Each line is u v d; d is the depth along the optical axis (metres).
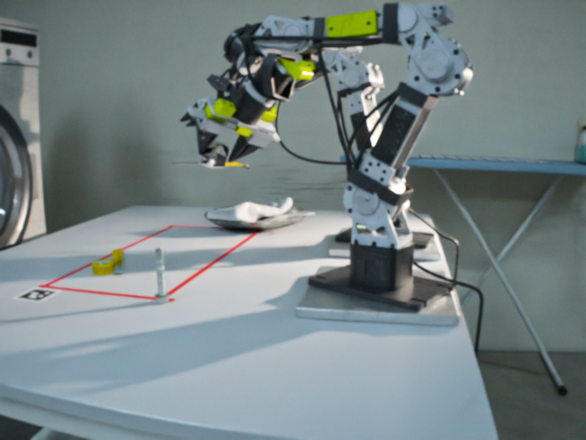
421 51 0.690
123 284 0.904
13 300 0.801
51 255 1.108
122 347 0.639
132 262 1.054
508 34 1.926
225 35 2.205
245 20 2.171
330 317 0.735
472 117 2.035
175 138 2.355
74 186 2.536
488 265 2.138
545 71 1.919
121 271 0.983
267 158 2.274
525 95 1.961
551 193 1.820
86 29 2.353
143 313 0.762
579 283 2.052
